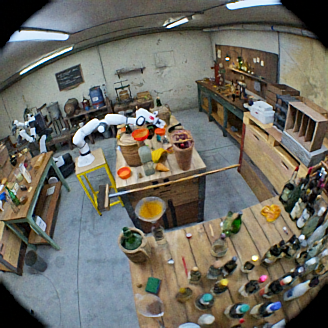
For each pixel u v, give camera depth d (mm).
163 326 652
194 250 1014
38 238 1856
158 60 3850
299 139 1285
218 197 2381
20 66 1735
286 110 1465
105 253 1922
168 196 1728
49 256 1868
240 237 1021
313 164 1193
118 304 1405
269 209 1096
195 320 661
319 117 1013
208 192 2478
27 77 3187
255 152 2077
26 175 1820
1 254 1328
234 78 3330
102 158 2061
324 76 1210
